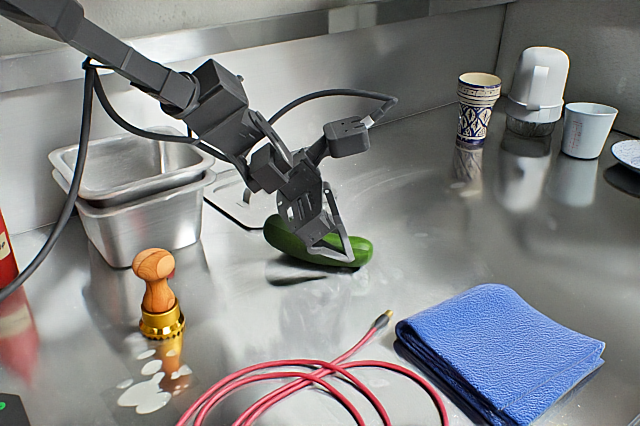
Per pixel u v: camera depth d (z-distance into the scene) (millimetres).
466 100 1076
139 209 724
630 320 689
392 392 588
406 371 607
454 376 593
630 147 1084
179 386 590
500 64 1352
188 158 800
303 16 970
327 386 584
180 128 917
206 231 840
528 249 814
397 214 890
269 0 951
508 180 994
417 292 727
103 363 615
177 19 869
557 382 581
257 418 558
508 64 1335
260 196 929
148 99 864
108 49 475
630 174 1022
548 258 796
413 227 859
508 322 652
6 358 619
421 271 765
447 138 1144
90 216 683
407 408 571
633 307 710
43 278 739
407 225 863
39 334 651
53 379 595
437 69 1240
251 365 617
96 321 671
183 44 848
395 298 717
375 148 1098
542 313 697
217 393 576
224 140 626
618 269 777
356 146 662
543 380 574
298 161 678
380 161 1049
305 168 677
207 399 576
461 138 1125
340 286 735
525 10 1262
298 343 646
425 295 723
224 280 742
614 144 1071
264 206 902
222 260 779
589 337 631
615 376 612
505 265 780
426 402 578
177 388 588
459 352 606
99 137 842
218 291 722
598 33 1154
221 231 840
